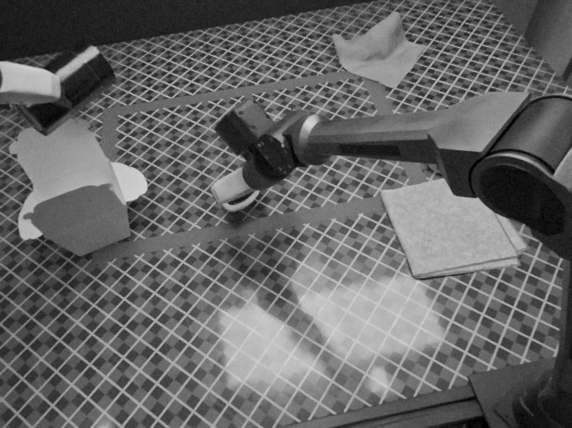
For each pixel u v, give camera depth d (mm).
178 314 732
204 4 1169
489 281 733
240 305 735
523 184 308
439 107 982
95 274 787
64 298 763
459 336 683
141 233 832
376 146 414
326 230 811
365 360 670
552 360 608
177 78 1101
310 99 1025
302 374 664
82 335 721
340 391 646
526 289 721
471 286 730
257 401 645
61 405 659
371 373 658
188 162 932
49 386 677
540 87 1000
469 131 339
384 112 984
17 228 857
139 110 1038
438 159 362
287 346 690
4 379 687
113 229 788
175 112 1027
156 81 1099
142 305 746
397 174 878
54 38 1166
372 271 757
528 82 1012
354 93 1027
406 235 783
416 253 760
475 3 1213
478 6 1203
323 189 867
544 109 327
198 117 1012
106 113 1039
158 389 664
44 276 791
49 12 1114
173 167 926
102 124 1017
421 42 1125
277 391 652
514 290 721
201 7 1174
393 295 729
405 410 588
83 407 655
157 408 648
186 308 738
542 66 1042
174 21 1189
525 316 695
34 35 1150
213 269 778
